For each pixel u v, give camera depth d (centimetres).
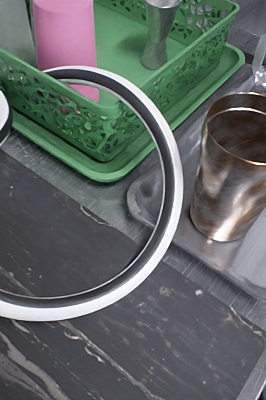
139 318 35.3
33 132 45.6
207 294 37.1
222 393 32.1
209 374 32.9
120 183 44.6
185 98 53.5
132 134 46.1
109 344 33.8
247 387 32.8
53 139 47.5
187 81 55.0
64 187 43.8
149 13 50.4
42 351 33.2
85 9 40.8
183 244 37.9
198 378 32.7
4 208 41.3
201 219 39.3
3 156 45.4
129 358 33.3
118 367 32.8
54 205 41.9
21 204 41.7
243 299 37.4
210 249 40.0
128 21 62.9
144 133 49.1
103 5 64.5
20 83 46.7
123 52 58.1
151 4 49.1
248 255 39.8
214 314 36.0
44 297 35.9
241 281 36.0
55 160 46.0
